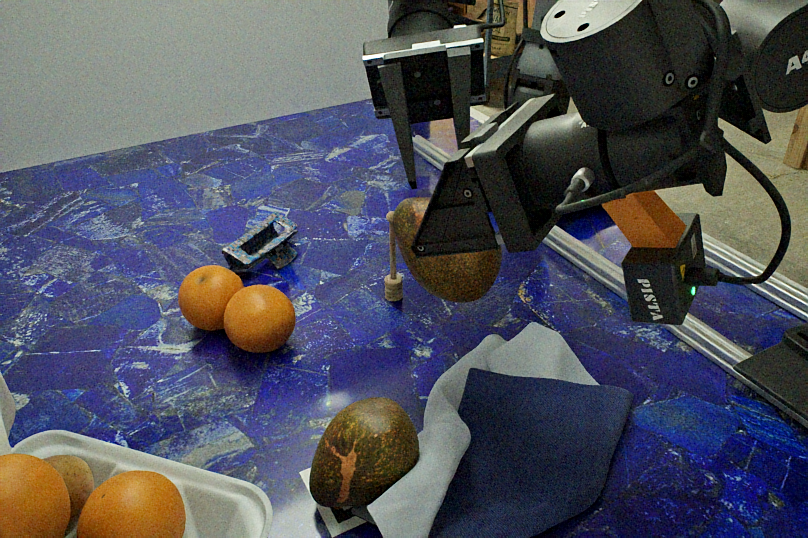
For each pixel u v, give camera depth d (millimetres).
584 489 526
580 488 525
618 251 850
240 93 1204
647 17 330
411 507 478
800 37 364
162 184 1031
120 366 685
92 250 874
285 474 567
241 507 497
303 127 1215
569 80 363
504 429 588
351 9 1230
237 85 1194
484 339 686
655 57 341
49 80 1048
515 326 728
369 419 504
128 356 697
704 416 614
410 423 518
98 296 788
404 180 1028
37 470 398
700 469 564
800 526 517
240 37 1158
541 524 505
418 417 619
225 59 1163
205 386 658
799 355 641
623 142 388
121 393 652
